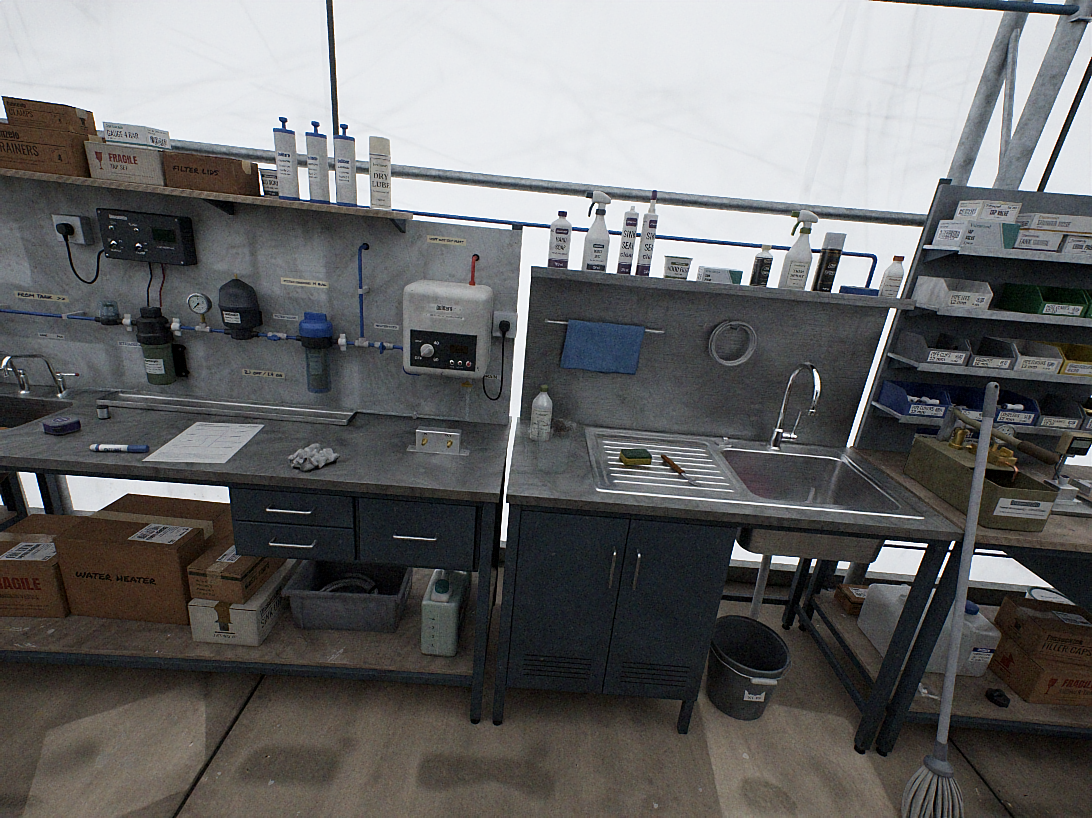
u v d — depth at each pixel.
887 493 1.742
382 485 1.498
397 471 1.576
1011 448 2.116
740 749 1.834
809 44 1.976
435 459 1.675
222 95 2.034
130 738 1.691
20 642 1.745
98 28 1.967
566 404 2.056
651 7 1.940
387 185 1.656
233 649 1.778
